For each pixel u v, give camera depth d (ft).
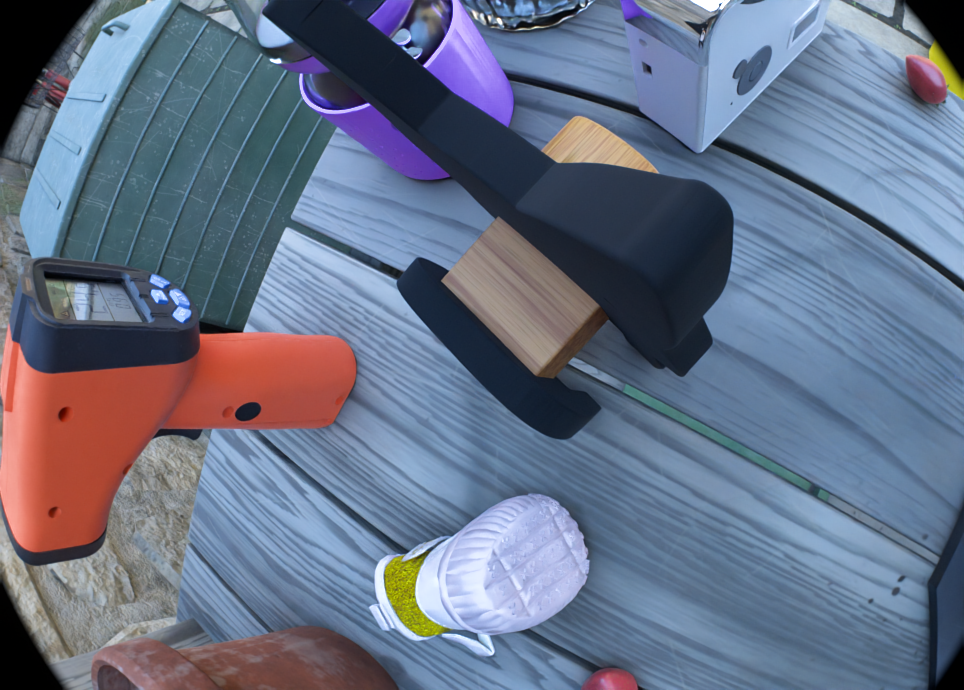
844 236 0.503
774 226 0.538
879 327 0.482
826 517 0.493
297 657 0.577
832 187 0.508
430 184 0.703
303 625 0.745
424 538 0.672
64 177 1.759
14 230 2.676
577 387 0.614
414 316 0.697
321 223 0.770
